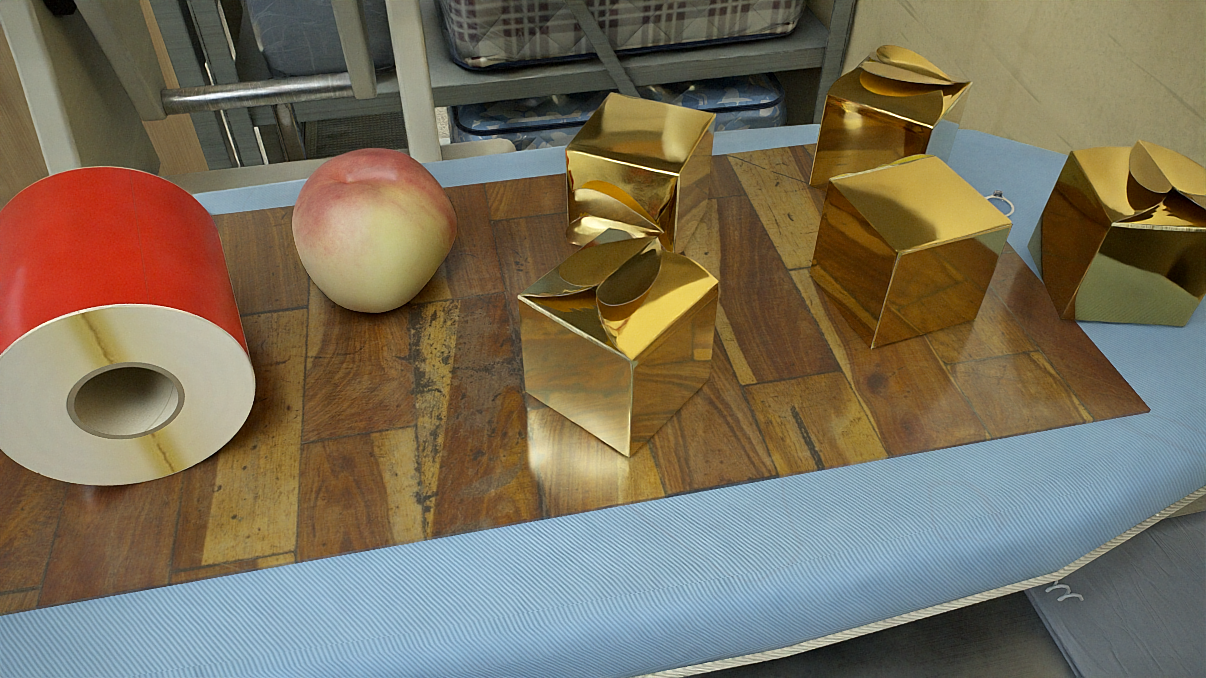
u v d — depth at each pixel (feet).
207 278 1.288
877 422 1.421
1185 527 1.924
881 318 1.485
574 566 1.247
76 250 1.203
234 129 3.746
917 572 1.306
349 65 2.812
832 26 4.003
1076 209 1.554
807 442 1.392
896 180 1.523
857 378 1.489
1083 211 1.531
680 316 1.286
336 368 1.503
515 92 3.917
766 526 1.293
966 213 1.458
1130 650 1.726
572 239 1.714
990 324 1.581
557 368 1.356
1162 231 1.448
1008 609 1.813
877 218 1.448
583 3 3.681
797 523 1.297
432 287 1.649
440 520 1.290
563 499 1.316
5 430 1.180
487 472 1.350
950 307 1.533
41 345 1.124
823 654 1.745
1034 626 1.787
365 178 1.487
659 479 1.342
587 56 3.919
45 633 1.173
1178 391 1.479
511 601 1.214
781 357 1.523
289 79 2.921
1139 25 2.438
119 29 2.548
